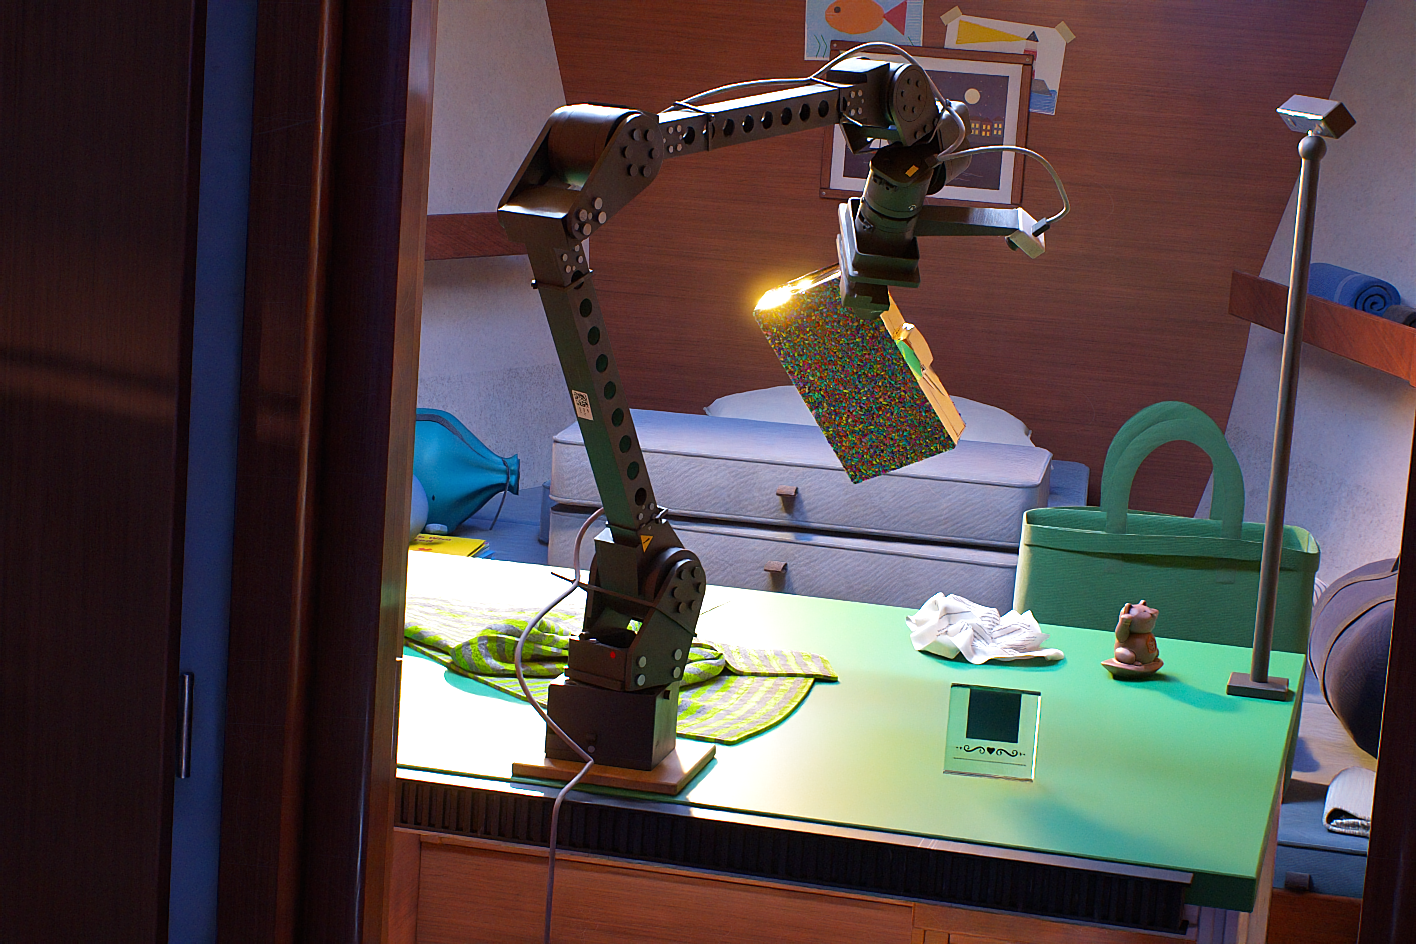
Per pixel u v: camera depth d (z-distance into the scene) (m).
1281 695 3.146
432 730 2.800
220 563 2.367
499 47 5.483
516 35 5.525
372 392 2.308
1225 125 5.363
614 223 5.633
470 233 5.144
